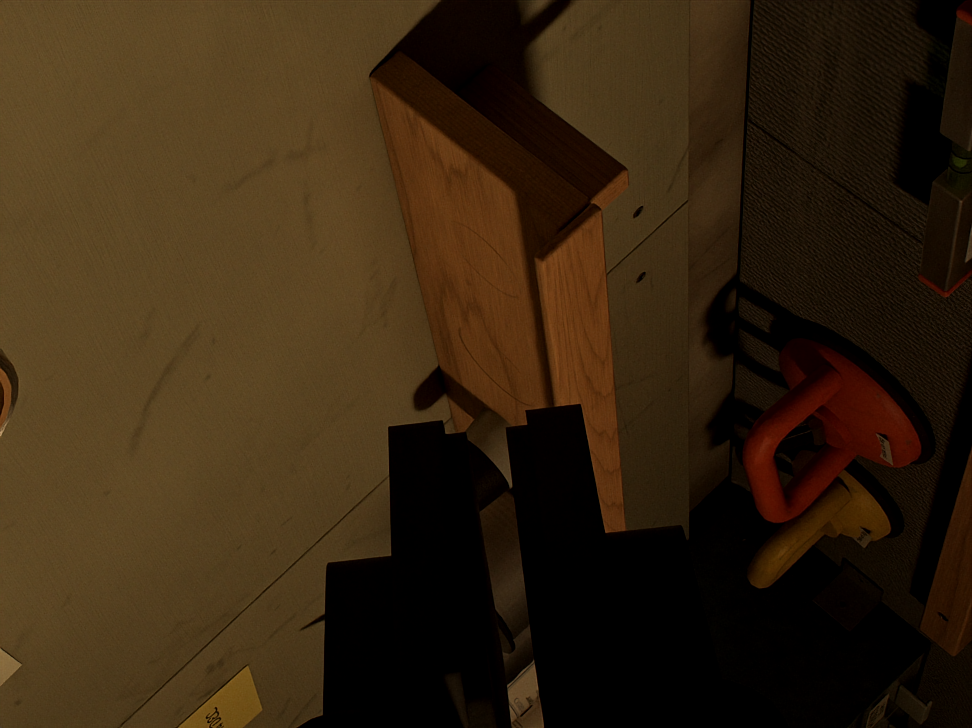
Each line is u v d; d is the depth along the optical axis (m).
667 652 0.172
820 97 1.135
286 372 0.993
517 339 0.962
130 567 1.013
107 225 0.803
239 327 0.931
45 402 0.857
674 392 1.417
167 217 0.829
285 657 1.237
